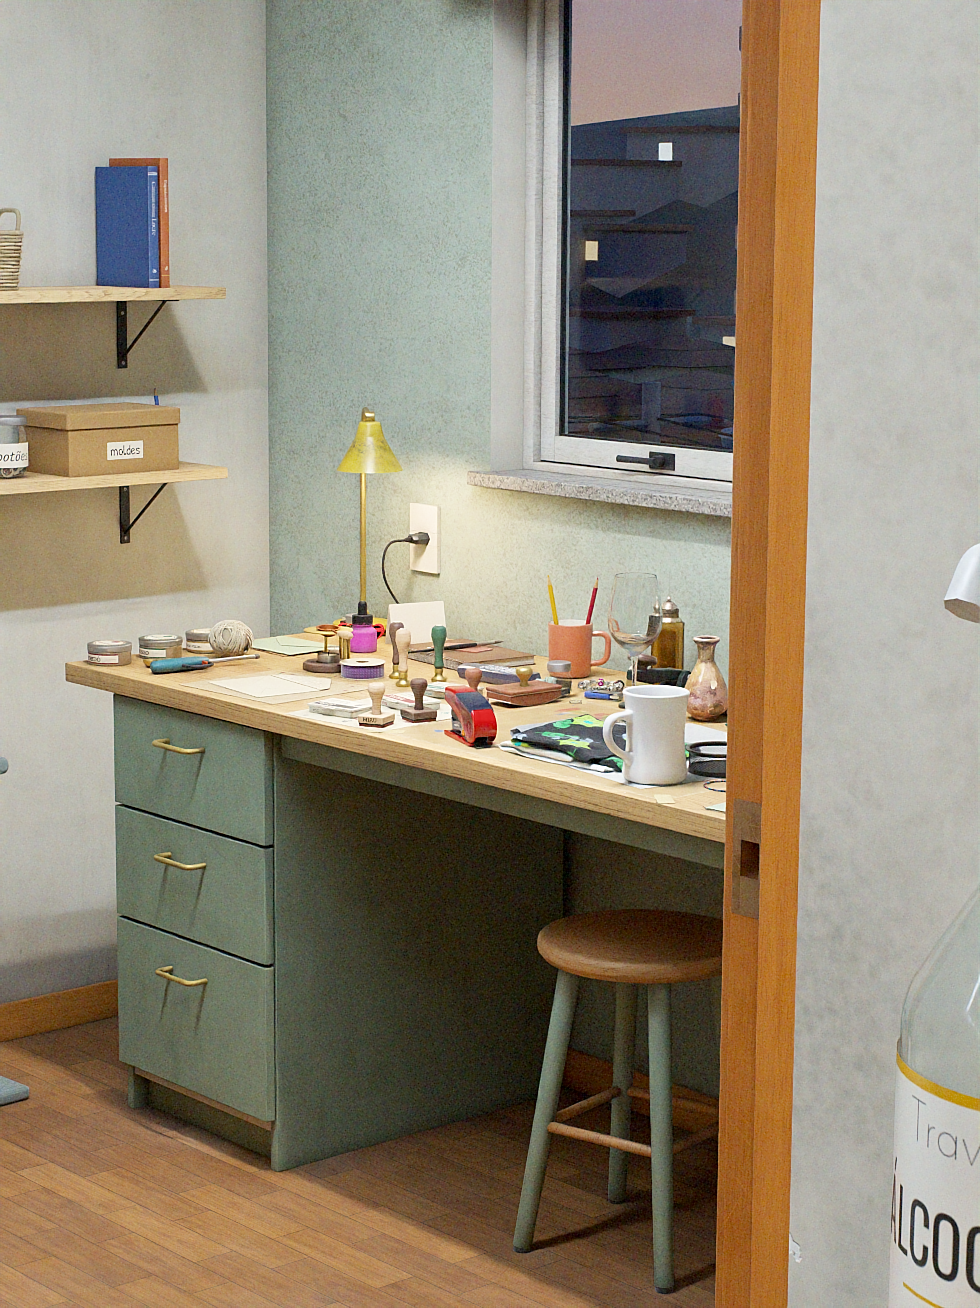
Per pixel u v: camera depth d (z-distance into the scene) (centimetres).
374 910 437.8
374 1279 388.9
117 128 489.8
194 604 514.3
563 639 442.2
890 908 50.9
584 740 379.7
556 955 386.9
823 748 51.8
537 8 463.8
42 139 479.9
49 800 498.4
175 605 511.4
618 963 380.9
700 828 347.2
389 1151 441.3
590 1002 468.4
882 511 50.1
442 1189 424.5
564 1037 394.3
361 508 485.6
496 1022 458.8
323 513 510.4
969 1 47.4
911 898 50.5
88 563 497.5
